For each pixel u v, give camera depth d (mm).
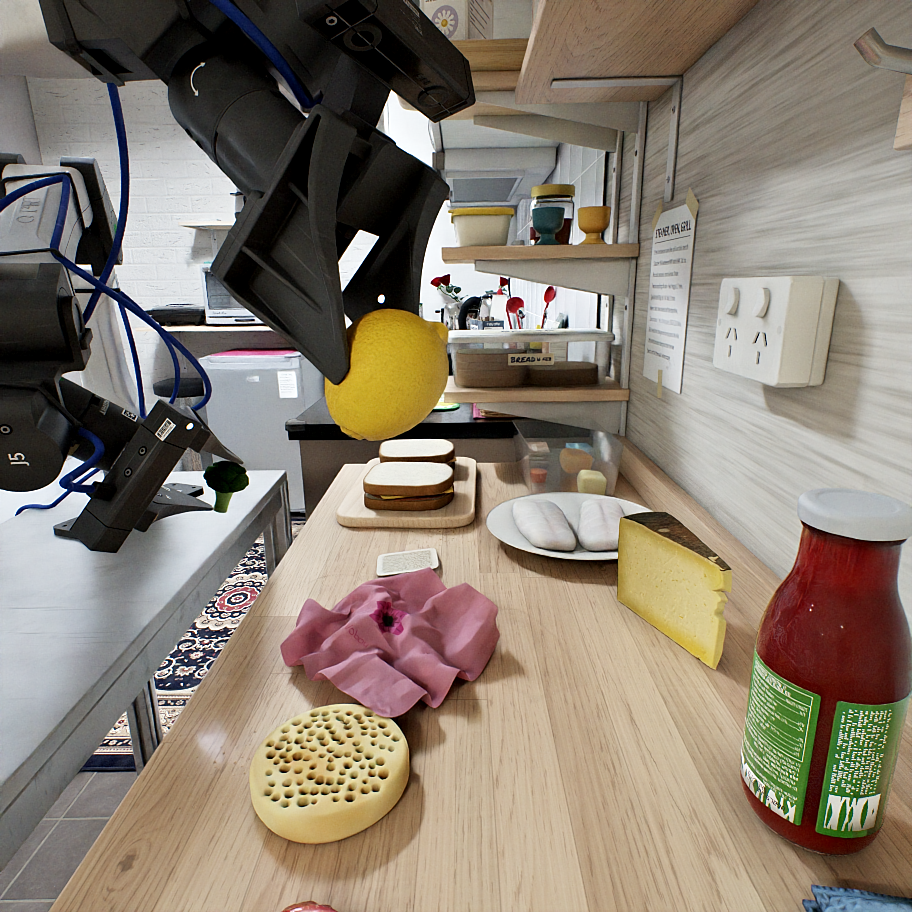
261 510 930
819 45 442
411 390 315
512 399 939
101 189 636
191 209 3301
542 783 352
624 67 676
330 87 324
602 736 388
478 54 798
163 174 3256
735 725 396
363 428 322
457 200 2093
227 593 2401
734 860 305
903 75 359
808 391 456
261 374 2991
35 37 325
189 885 297
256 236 304
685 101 701
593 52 631
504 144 1536
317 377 3360
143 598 630
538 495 777
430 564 613
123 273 3396
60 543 771
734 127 576
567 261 903
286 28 338
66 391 511
